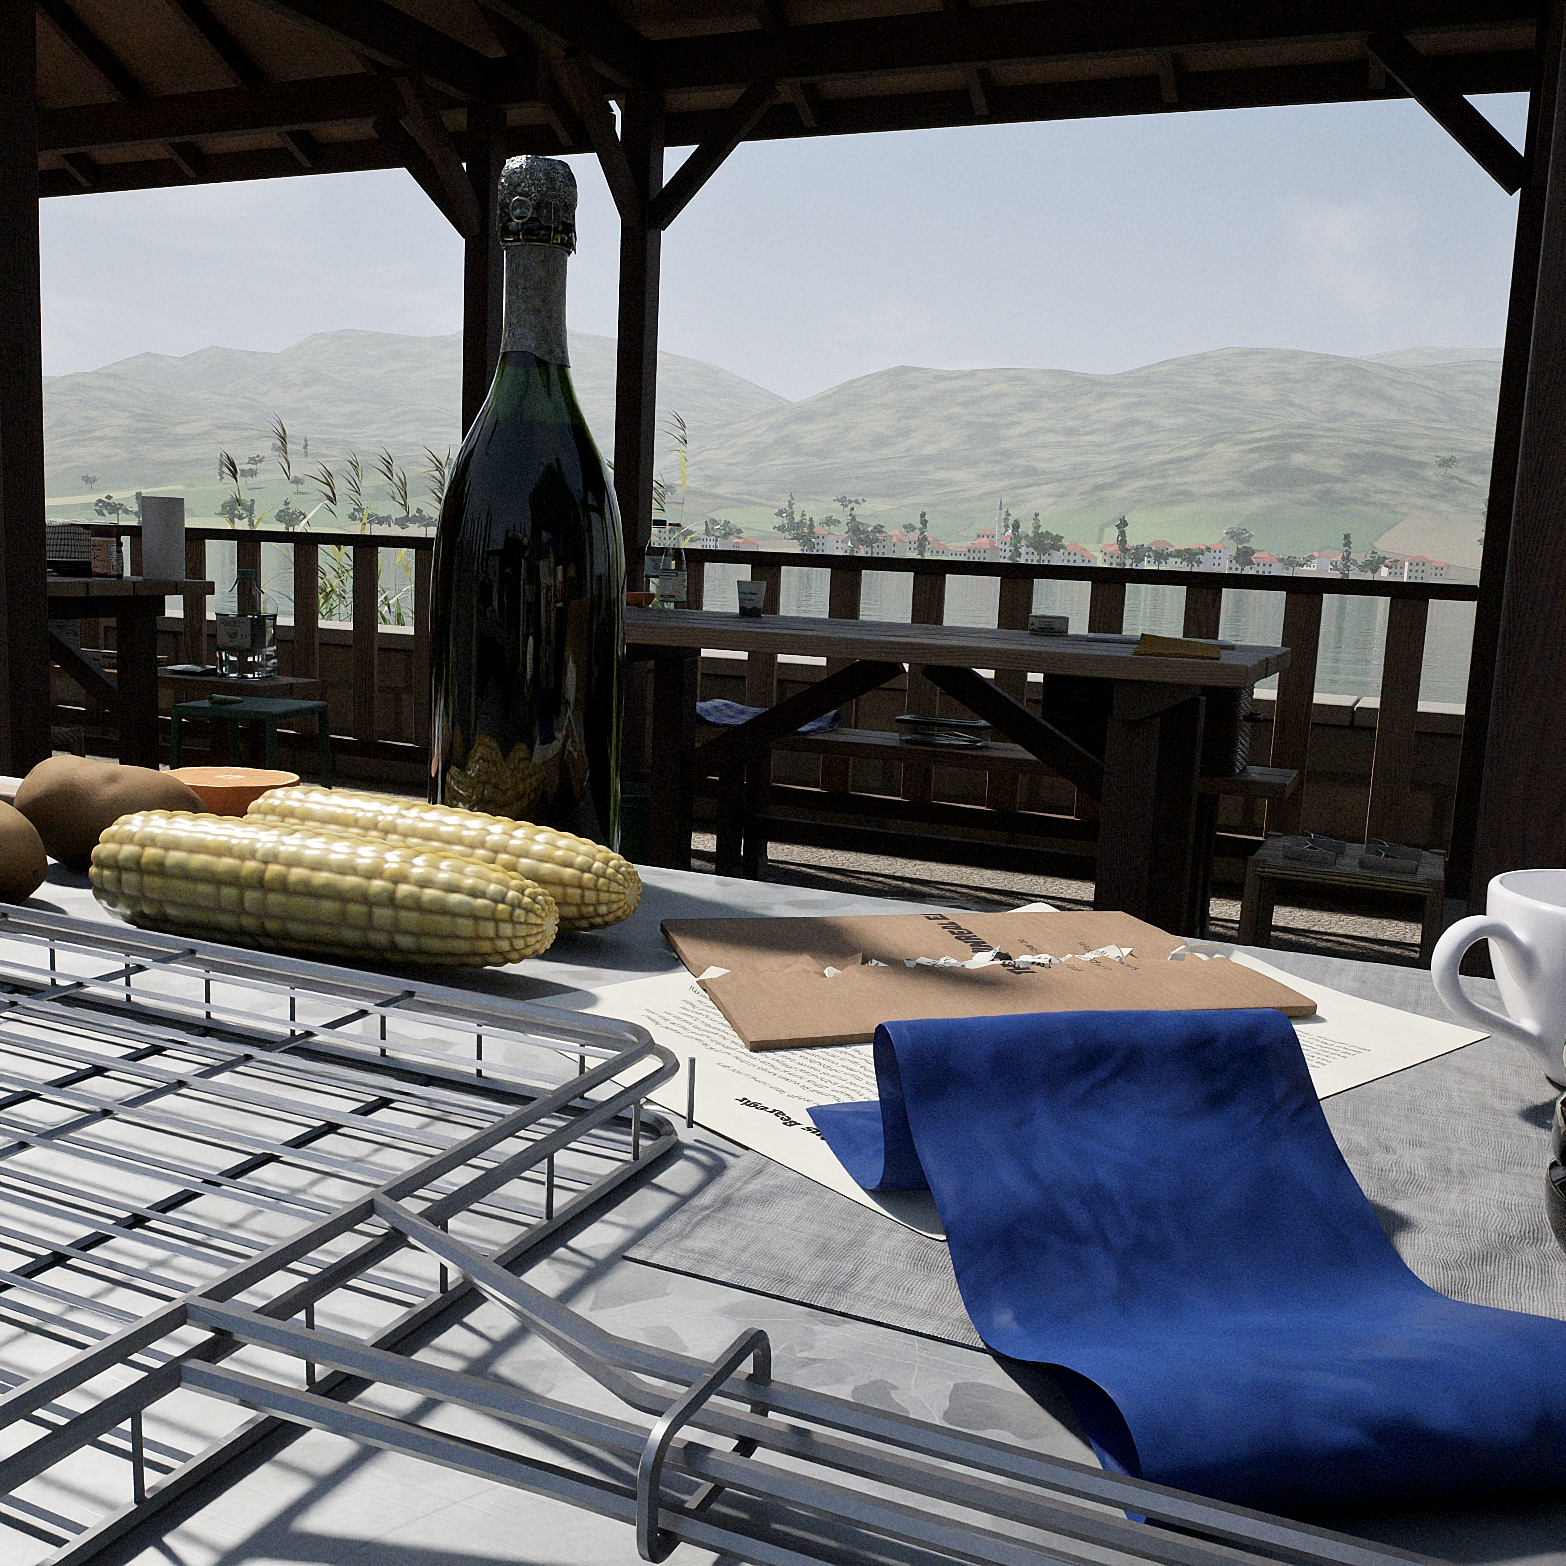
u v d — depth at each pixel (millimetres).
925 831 4753
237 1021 490
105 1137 391
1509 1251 358
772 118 4578
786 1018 502
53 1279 316
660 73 4344
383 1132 396
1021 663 2665
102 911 620
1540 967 458
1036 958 588
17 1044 448
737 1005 513
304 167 5288
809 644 2822
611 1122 419
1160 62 3973
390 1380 242
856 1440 272
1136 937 629
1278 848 2700
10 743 2621
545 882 585
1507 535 3606
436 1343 299
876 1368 297
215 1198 359
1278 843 2751
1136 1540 226
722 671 4929
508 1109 345
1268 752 4296
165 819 580
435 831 609
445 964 538
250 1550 234
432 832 608
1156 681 2576
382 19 4103
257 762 4845
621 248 4448
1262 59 3988
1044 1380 295
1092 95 4197
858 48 4103
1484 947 1708
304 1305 267
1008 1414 283
